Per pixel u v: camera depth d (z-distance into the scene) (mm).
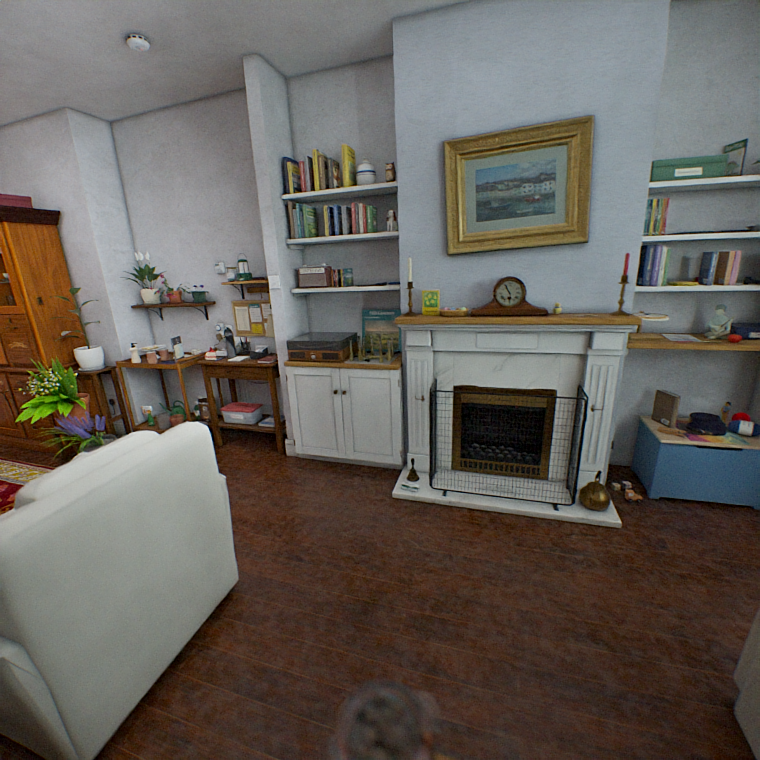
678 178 1909
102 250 3061
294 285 2790
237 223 2970
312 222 2647
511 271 2156
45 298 3003
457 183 2071
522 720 1188
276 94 2438
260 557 1953
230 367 2948
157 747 1155
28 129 2880
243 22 1920
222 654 1452
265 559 1938
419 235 2249
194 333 3418
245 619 1601
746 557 1767
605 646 1405
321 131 2577
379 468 2767
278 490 2549
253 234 2956
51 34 1883
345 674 1361
